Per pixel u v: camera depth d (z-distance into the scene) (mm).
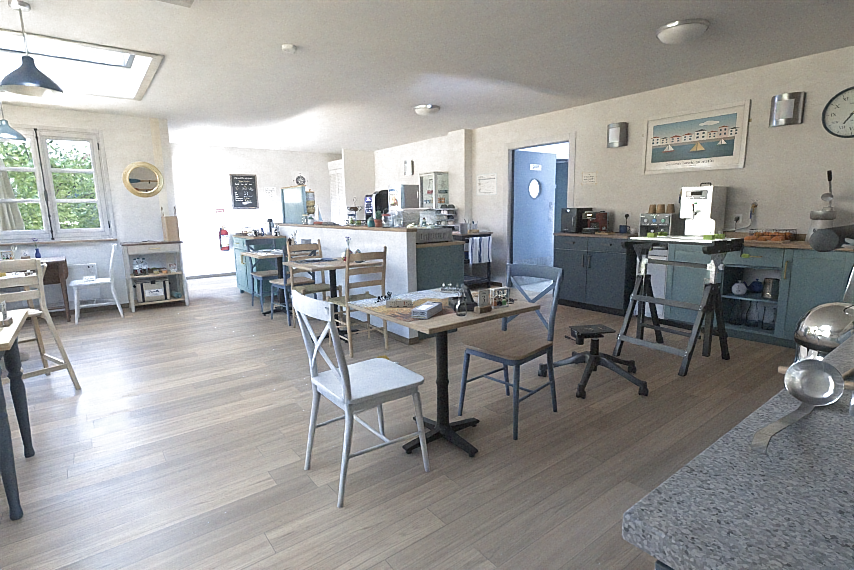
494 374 3326
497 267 7054
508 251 6849
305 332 2037
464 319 1946
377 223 4318
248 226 8934
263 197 9040
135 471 2153
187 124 6329
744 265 3971
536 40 3382
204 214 8428
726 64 4046
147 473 2135
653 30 3229
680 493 494
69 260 5522
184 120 6054
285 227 6226
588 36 3321
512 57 3754
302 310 1847
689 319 4354
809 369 728
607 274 5016
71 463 2233
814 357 2281
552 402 2687
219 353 3941
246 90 4622
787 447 583
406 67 3968
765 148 4156
